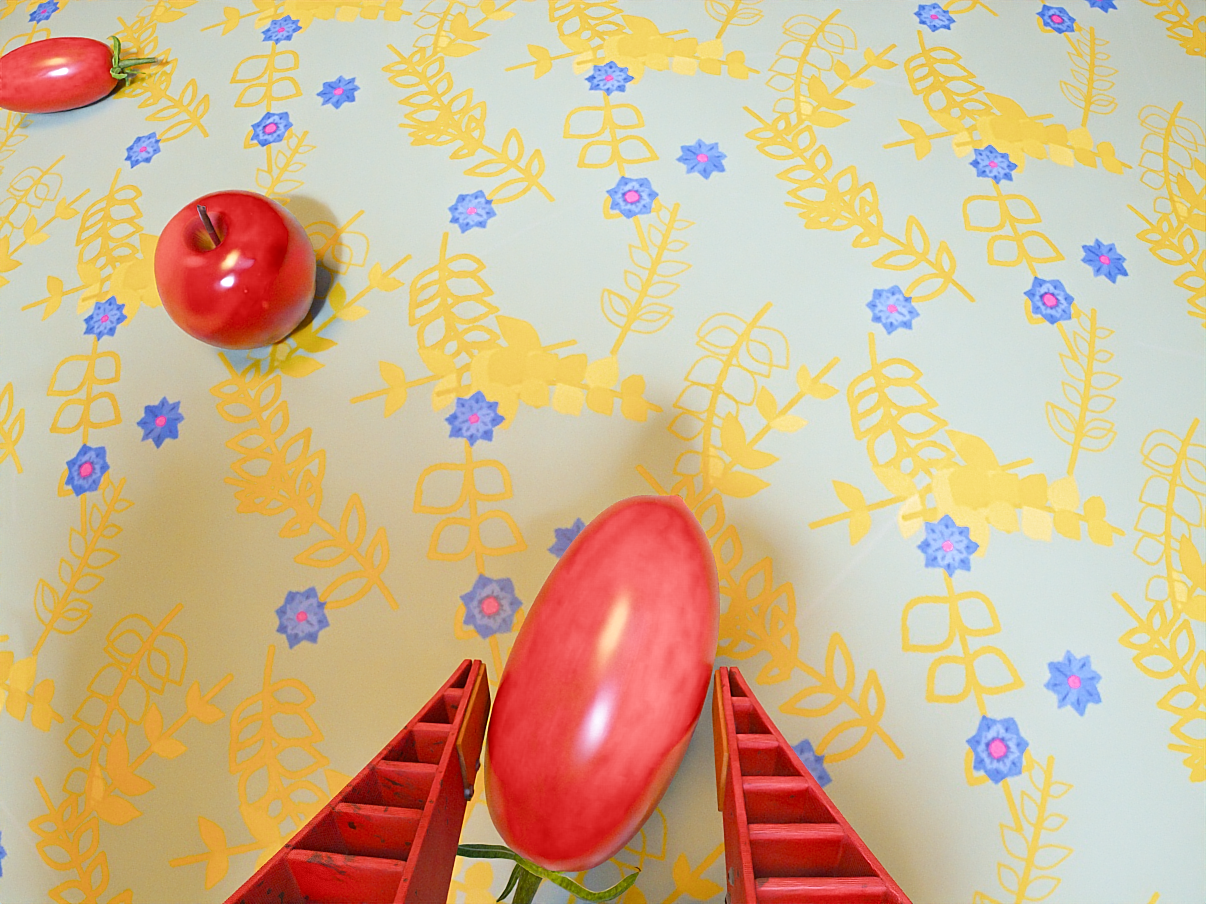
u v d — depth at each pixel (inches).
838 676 12.41
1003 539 13.07
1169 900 10.80
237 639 13.00
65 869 11.63
